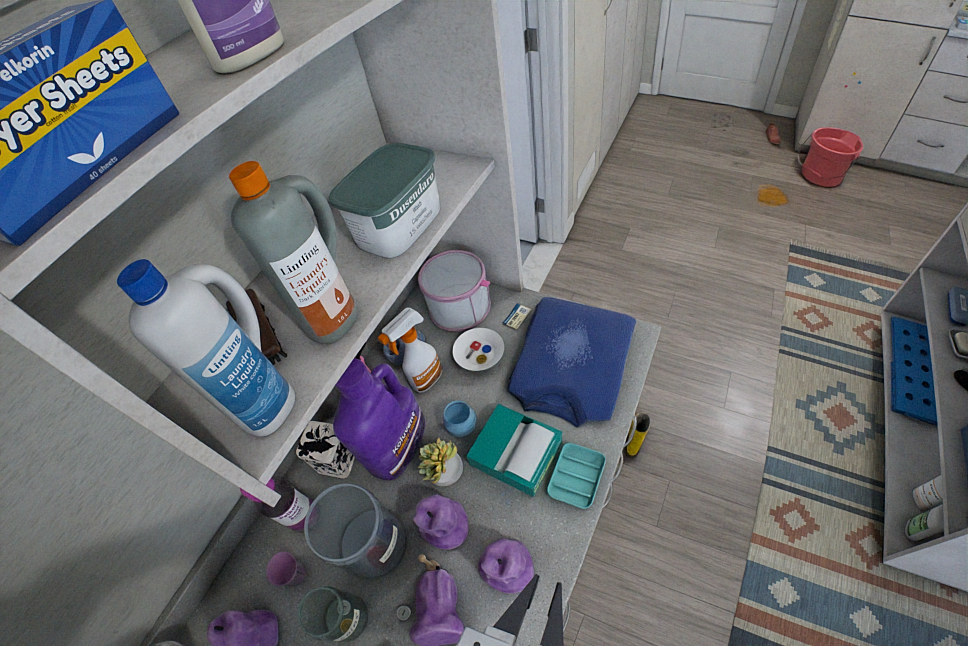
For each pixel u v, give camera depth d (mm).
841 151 2612
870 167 2700
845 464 1649
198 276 442
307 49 427
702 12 2888
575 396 961
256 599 802
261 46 401
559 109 1936
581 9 1828
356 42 806
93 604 620
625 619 1457
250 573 833
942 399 1345
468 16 683
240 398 508
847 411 1775
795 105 3056
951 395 1348
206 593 815
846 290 2142
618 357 981
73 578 583
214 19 360
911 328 1820
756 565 1492
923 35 2045
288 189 504
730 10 2800
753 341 2046
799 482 1638
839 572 1430
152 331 400
